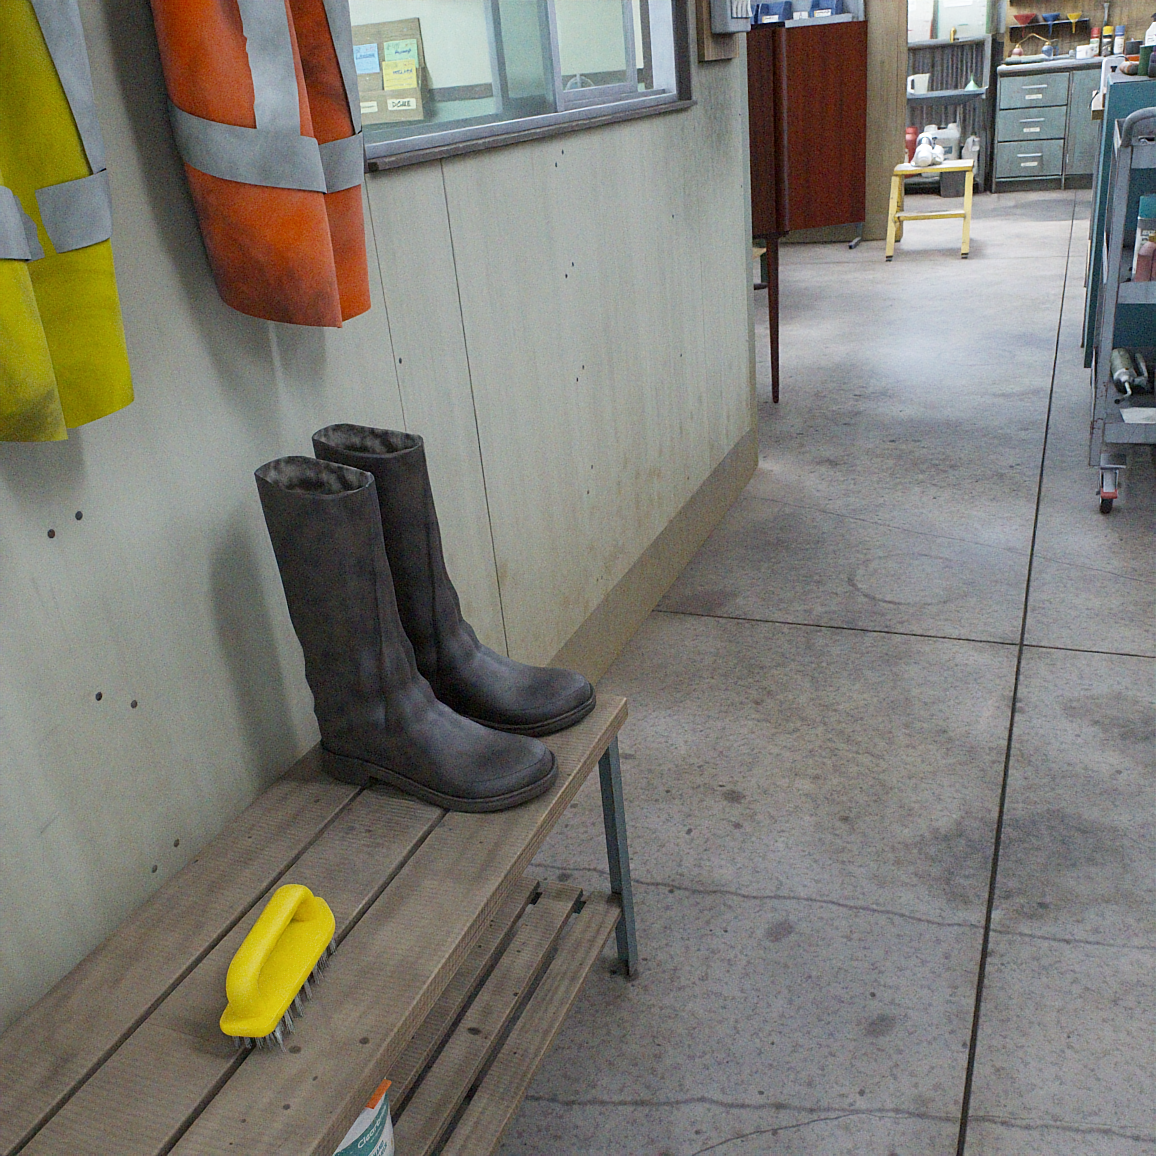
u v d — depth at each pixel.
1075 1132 1.281
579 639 2.204
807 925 1.622
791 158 3.650
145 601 1.137
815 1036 1.438
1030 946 1.546
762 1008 1.488
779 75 3.552
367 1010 0.978
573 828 1.880
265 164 1.091
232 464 1.241
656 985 1.542
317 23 1.191
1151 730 1.988
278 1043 0.951
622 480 2.358
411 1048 1.324
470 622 1.785
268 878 1.157
